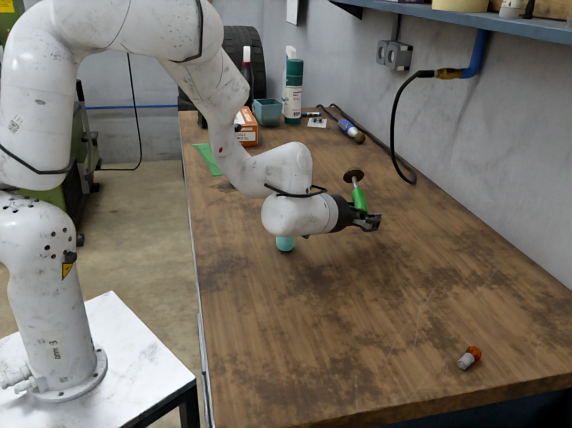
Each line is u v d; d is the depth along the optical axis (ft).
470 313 2.536
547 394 2.553
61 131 1.839
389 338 2.338
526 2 2.728
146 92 11.232
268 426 1.858
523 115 3.041
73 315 2.118
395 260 2.988
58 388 2.234
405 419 2.041
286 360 2.181
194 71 1.992
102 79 10.852
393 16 4.676
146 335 2.647
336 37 6.307
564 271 2.810
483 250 3.137
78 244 8.267
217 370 2.111
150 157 12.069
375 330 2.388
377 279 2.793
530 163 3.015
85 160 9.026
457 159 3.805
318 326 2.401
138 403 2.229
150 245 8.418
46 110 1.766
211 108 2.096
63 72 1.798
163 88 11.278
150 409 2.218
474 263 2.988
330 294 2.646
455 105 3.771
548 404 2.612
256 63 6.687
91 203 9.830
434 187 4.062
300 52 8.091
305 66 7.862
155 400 2.248
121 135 11.608
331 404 1.965
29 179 1.806
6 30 8.200
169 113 11.615
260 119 5.439
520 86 3.046
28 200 1.917
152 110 11.480
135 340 2.608
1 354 2.475
